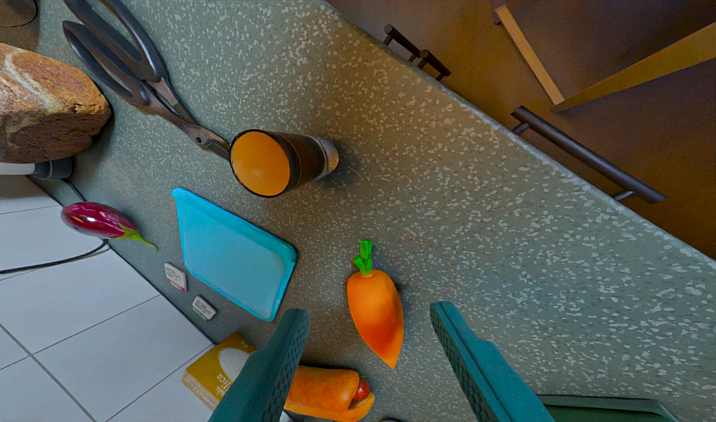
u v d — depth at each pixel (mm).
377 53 157
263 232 270
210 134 237
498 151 150
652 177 781
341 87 176
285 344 105
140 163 334
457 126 154
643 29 684
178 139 278
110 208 391
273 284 303
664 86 704
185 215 327
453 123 155
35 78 254
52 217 505
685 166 746
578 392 192
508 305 188
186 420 396
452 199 174
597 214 142
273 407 82
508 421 69
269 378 87
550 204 150
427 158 170
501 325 197
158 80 238
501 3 671
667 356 157
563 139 225
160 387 407
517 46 693
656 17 670
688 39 193
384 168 186
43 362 374
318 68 177
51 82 263
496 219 166
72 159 417
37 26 301
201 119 250
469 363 88
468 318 208
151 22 227
